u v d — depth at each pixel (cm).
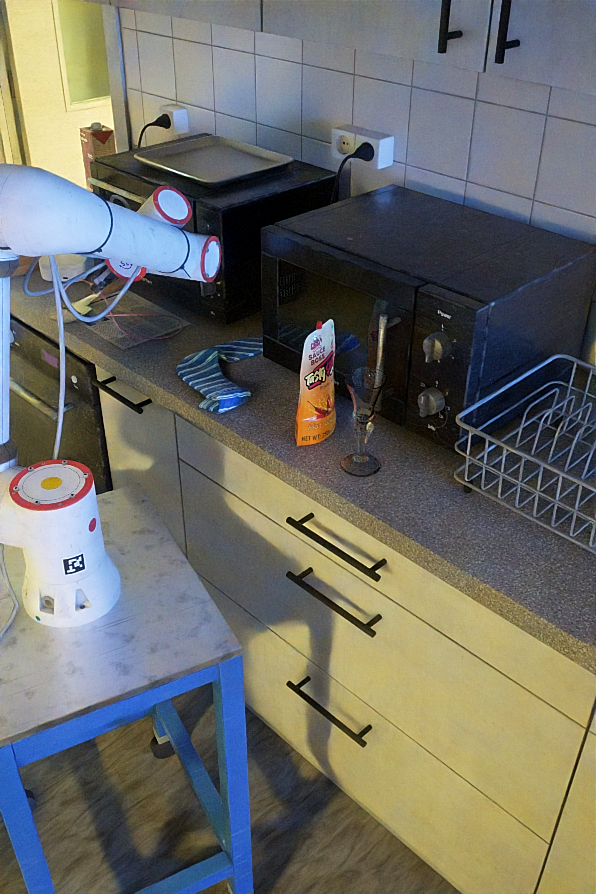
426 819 157.8
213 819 162.3
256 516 158.2
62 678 119.5
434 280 131.0
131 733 202.7
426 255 139.2
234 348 167.9
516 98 150.7
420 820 159.4
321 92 182.2
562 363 151.0
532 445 142.3
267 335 160.0
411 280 131.4
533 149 152.3
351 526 138.4
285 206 171.5
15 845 123.2
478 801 143.5
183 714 207.4
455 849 154.7
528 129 151.4
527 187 156.2
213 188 169.5
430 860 175.7
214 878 154.2
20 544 122.6
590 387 158.1
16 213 107.9
